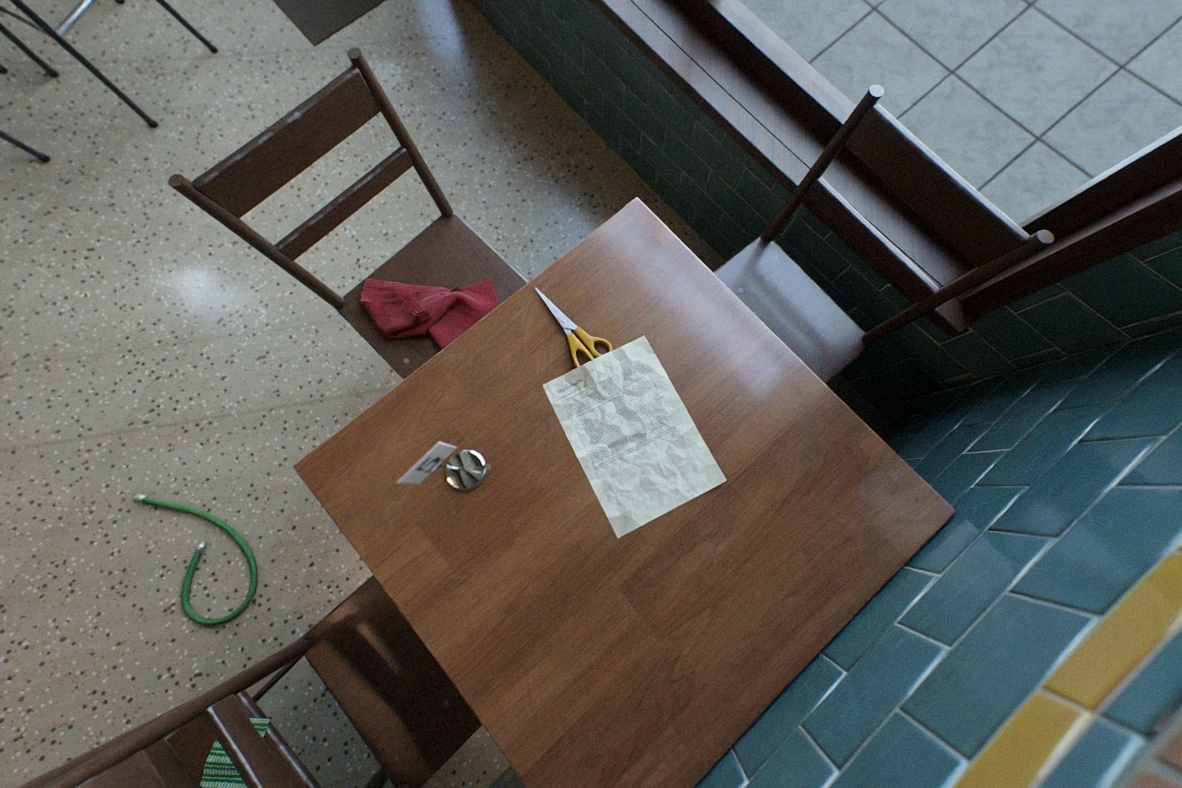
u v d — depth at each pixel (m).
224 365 1.586
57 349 1.595
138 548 1.468
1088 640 0.472
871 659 0.641
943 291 0.904
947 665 0.551
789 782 0.578
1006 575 0.599
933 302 0.930
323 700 1.382
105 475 1.512
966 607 0.601
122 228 1.685
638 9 1.209
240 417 1.551
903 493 0.771
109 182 1.720
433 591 0.737
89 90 1.792
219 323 1.617
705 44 1.189
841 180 1.112
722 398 0.802
